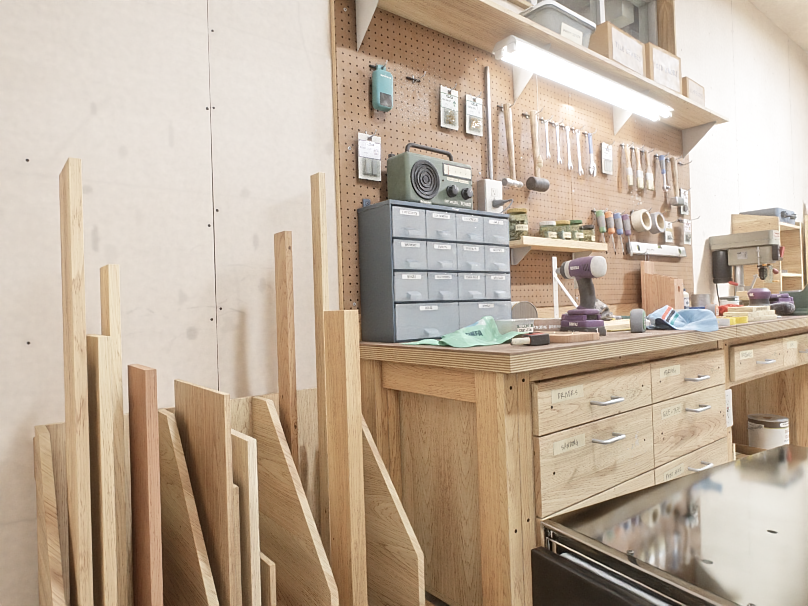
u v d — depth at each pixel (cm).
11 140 113.2
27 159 114.8
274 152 151.0
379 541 134.8
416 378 142.8
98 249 122.8
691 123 297.1
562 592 73.1
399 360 139.5
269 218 149.5
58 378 117.3
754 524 78.4
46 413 115.7
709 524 78.9
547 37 195.2
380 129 171.0
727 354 191.7
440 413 145.1
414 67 180.8
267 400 132.1
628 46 231.4
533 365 115.0
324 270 133.1
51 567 89.7
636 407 146.8
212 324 138.7
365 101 167.6
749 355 199.7
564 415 125.8
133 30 128.8
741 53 378.4
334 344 118.5
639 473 146.8
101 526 88.6
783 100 433.6
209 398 105.1
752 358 201.7
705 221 332.2
